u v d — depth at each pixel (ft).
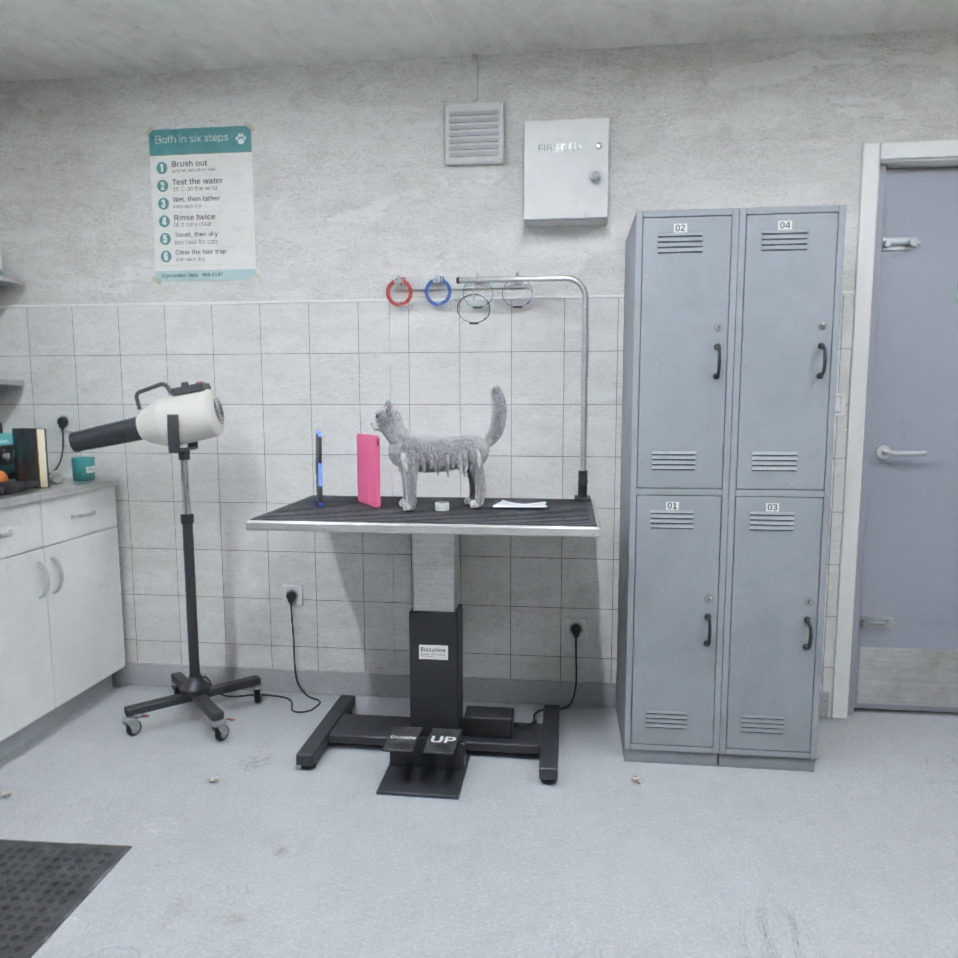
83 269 9.930
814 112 8.658
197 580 10.239
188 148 9.564
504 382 9.428
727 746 8.110
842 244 7.386
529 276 8.792
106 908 5.930
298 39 8.623
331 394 9.712
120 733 9.015
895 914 5.847
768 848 6.703
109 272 9.892
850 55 8.544
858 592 9.312
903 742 8.750
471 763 8.265
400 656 10.019
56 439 10.243
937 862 6.498
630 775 7.998
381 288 9.490
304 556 10.015
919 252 8.928
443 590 8.336
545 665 9.795
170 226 9.711
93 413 10.135
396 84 9.176
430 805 7.417
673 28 8.378
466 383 9.487
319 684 10.183
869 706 9.622
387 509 8.292
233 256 9.660
